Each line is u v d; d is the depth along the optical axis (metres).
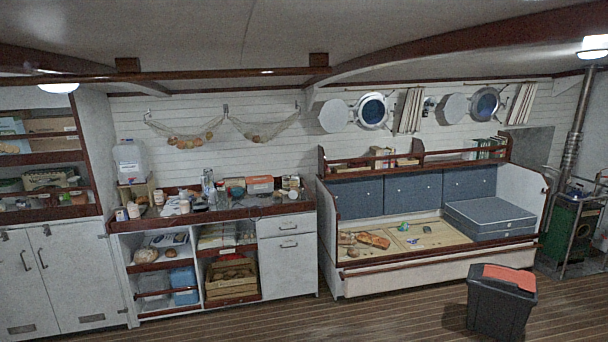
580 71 2.981
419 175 3.218
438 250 2.810
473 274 2.353
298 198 2.662
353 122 2.911
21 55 0.785
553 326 2.442
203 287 2.712
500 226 2.903
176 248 2.696
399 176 3.176
